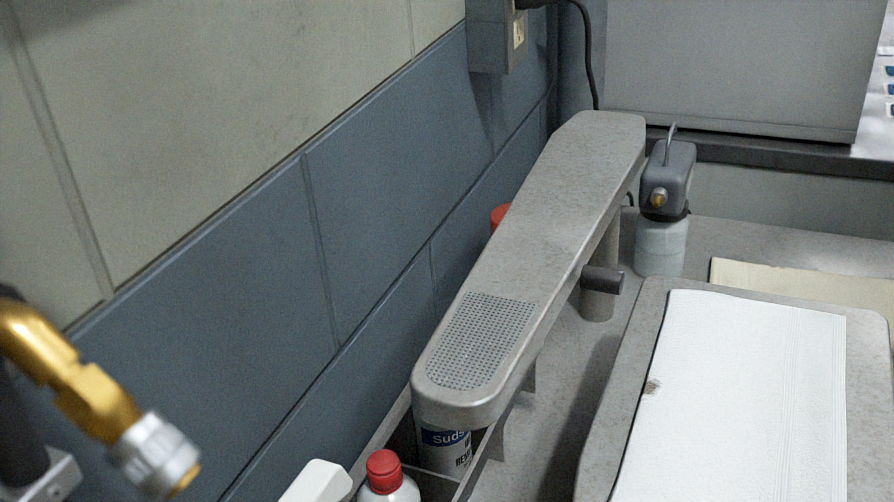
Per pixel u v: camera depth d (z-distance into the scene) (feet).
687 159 3.486
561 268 2.220
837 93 3.901
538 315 2.044
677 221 3.534
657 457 2.133
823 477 2.031
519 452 2.868
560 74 3.729
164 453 0.938
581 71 3.651
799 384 2.328
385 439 2.546
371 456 2.176
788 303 2.713
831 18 3.736
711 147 4.201
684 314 2.654
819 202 4.142
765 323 2.577
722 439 2.173
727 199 4.338
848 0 3.668
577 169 2.731
